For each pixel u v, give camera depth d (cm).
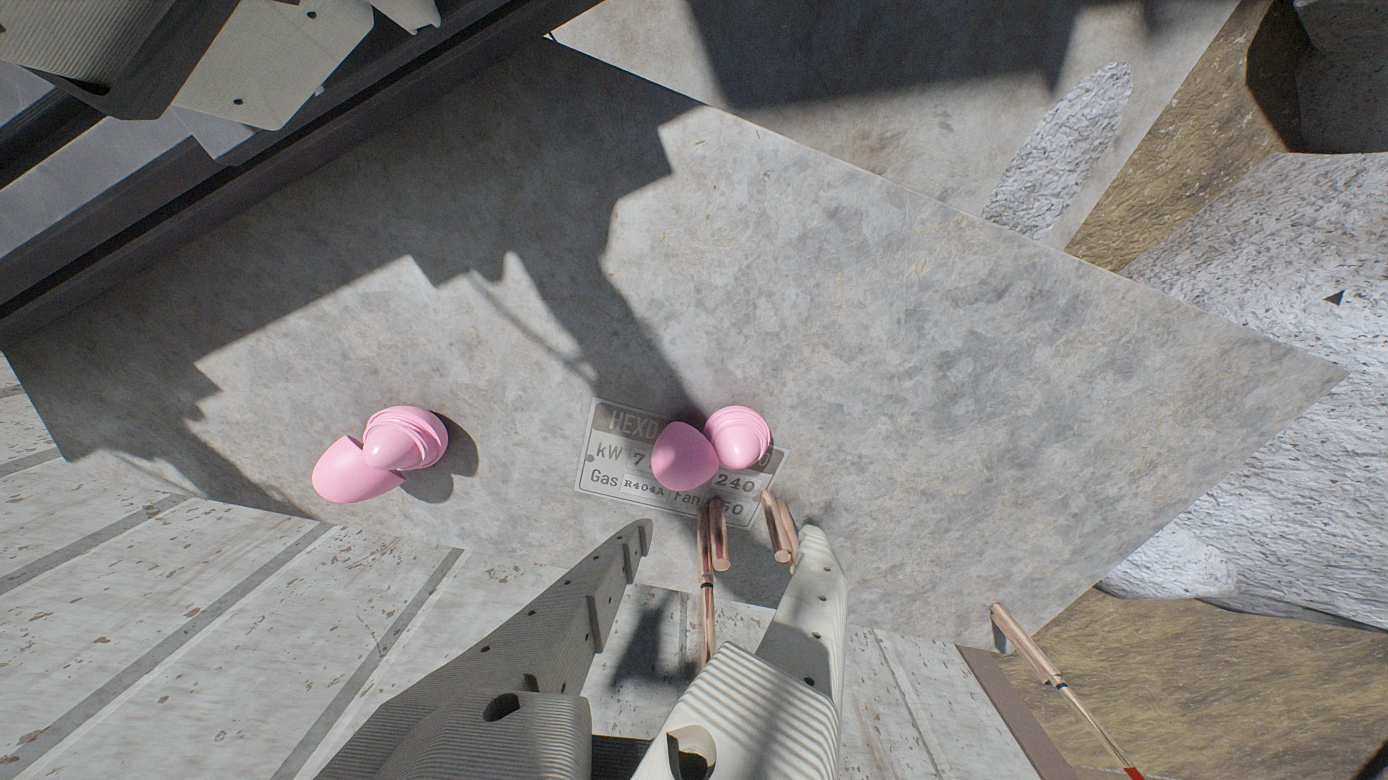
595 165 14.4
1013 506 23.2
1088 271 16.6
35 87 10.0
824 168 14.6
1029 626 29.1
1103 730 20.6
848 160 76.8
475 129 13.9
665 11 65.9
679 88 70.9
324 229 15.3
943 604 27.6
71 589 42.5
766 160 14.5
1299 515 68.9
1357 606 72.7
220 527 53.3
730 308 17.1
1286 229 70.7
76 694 36.0
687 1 65.3
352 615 48.8
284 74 6.7
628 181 14.7
